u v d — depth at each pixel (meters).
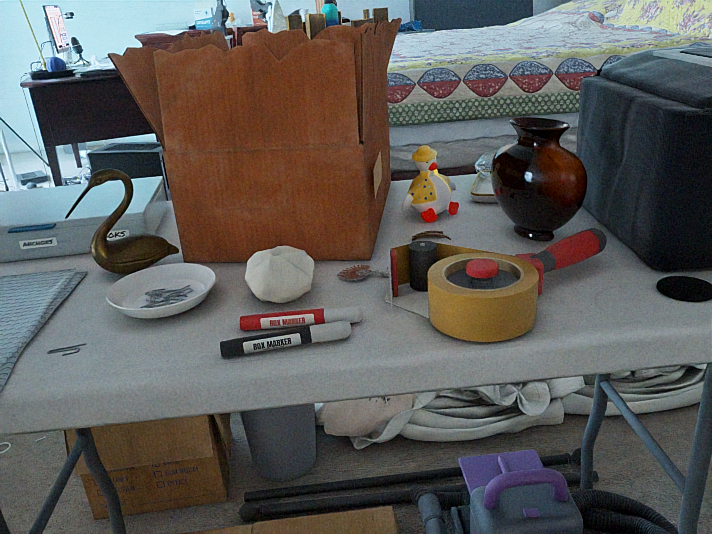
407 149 2.333
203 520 1.409
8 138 5.367
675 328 0.609
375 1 5.254
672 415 1.633
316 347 0.620
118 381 0.586
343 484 1.451
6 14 4.995
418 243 0.712
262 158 0.769
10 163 3.737
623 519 1.285
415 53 2.652
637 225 0.752
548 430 1.611
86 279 0.817
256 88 0.746
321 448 1.606
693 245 0.702
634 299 0.667
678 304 0.651
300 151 0.761
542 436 1.592
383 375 0.596
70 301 0.758
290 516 1.402
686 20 2.660
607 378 1.164
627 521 1.280
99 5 5.041
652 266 0.724
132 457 1.348
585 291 0.692
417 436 1.580
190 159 0.781
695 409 1.649
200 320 0.689
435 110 2.247
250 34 1.083
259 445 1.459
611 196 0.821
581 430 1.603
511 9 5.036
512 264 0.645
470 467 1.181
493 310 0.586
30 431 0.592
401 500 1.401
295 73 0.736
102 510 1.421
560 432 1.601
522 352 0.599
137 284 0.756
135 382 0.585
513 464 1.181
